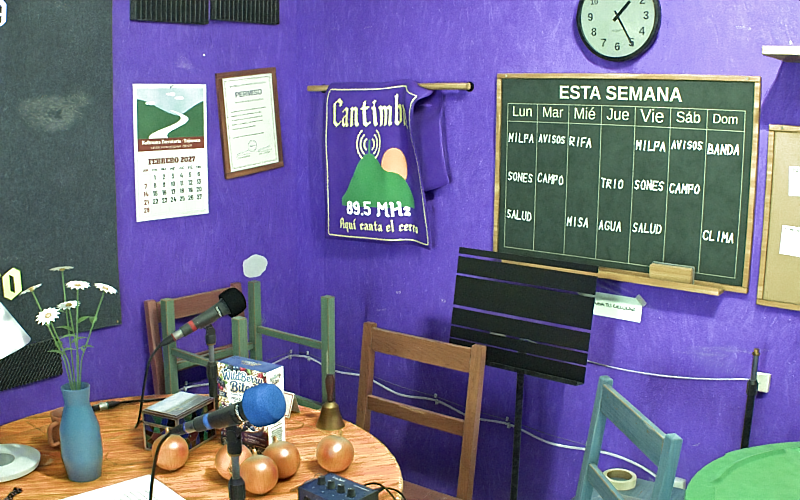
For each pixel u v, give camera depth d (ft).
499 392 8.955
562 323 7.396
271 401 4.175
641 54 7.390
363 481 5.532
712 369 7.347
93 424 5.347
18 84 7.425
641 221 7.584
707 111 7.019
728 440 7.315
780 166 6.661
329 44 9.883
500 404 8.966
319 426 6.468
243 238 9.997
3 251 7.534
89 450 5.312
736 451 5.096
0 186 7.428
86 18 7.882
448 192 9.043
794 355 6.823
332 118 9.612
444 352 7.487
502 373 8.897
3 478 5.229
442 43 8.820
